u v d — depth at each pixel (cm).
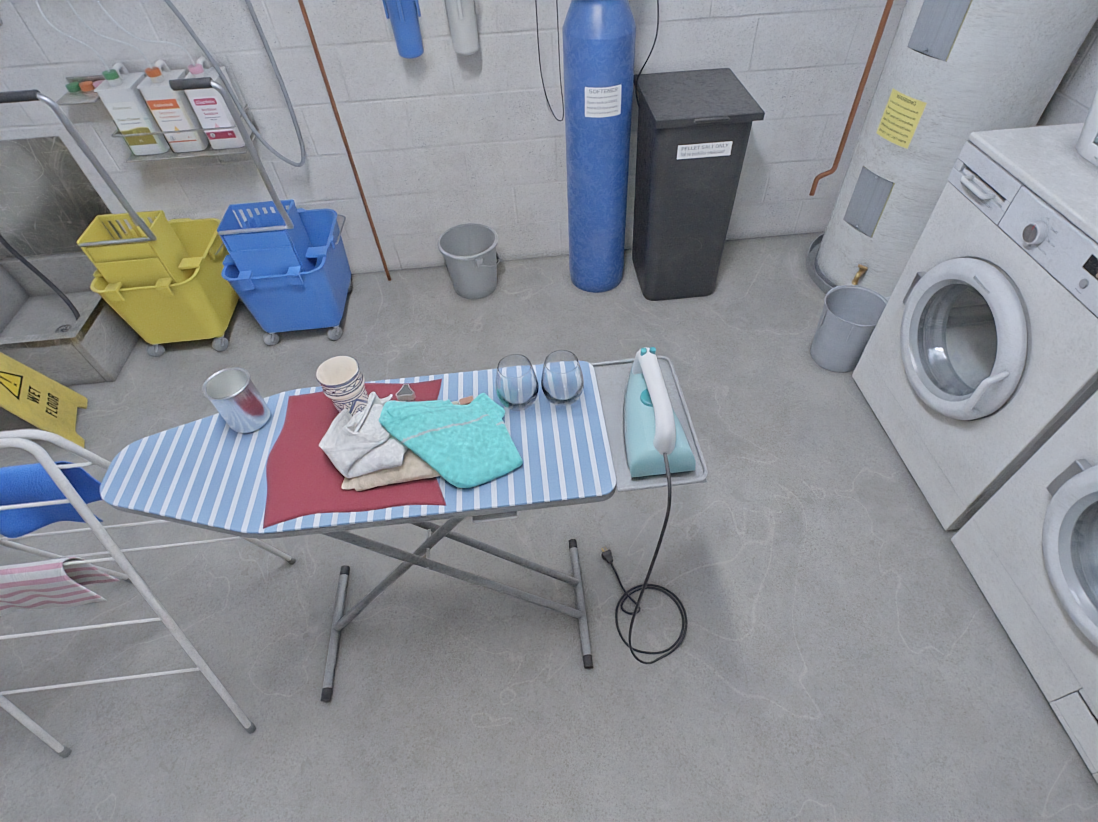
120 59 208.3
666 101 211.4
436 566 136.1
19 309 265.3
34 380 214.4
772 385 229.8
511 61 223.0
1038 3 169.6
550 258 289.9
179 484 103.3
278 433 110.3
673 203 228.0
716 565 181.0
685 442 98.8
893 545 183.7
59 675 165.0
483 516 103.0
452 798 143.2
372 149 242.0
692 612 171.6
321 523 97.3
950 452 177.7
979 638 164.4
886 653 162.5
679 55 228.0
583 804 141.6
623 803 141.5
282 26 206.3
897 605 171.2
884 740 148.7
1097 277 125.8
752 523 190.2
